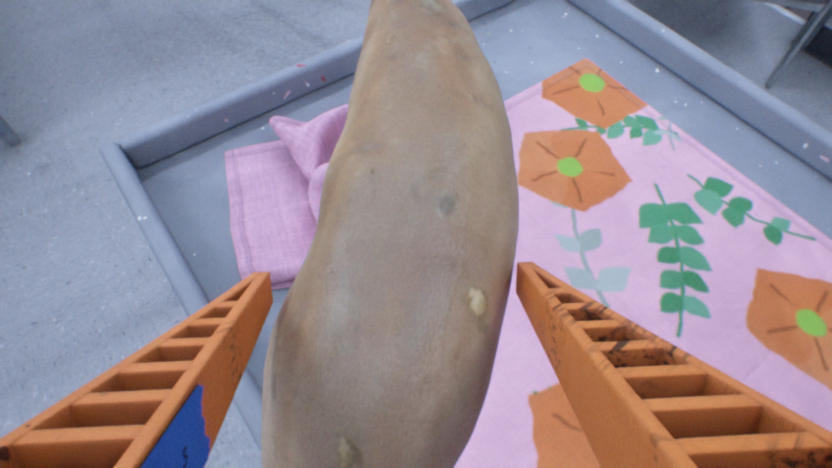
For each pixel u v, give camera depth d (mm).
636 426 68
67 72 1701
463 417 115
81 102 1627
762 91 423
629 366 88
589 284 352
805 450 62
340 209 121
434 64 139
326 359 108
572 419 304
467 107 133
